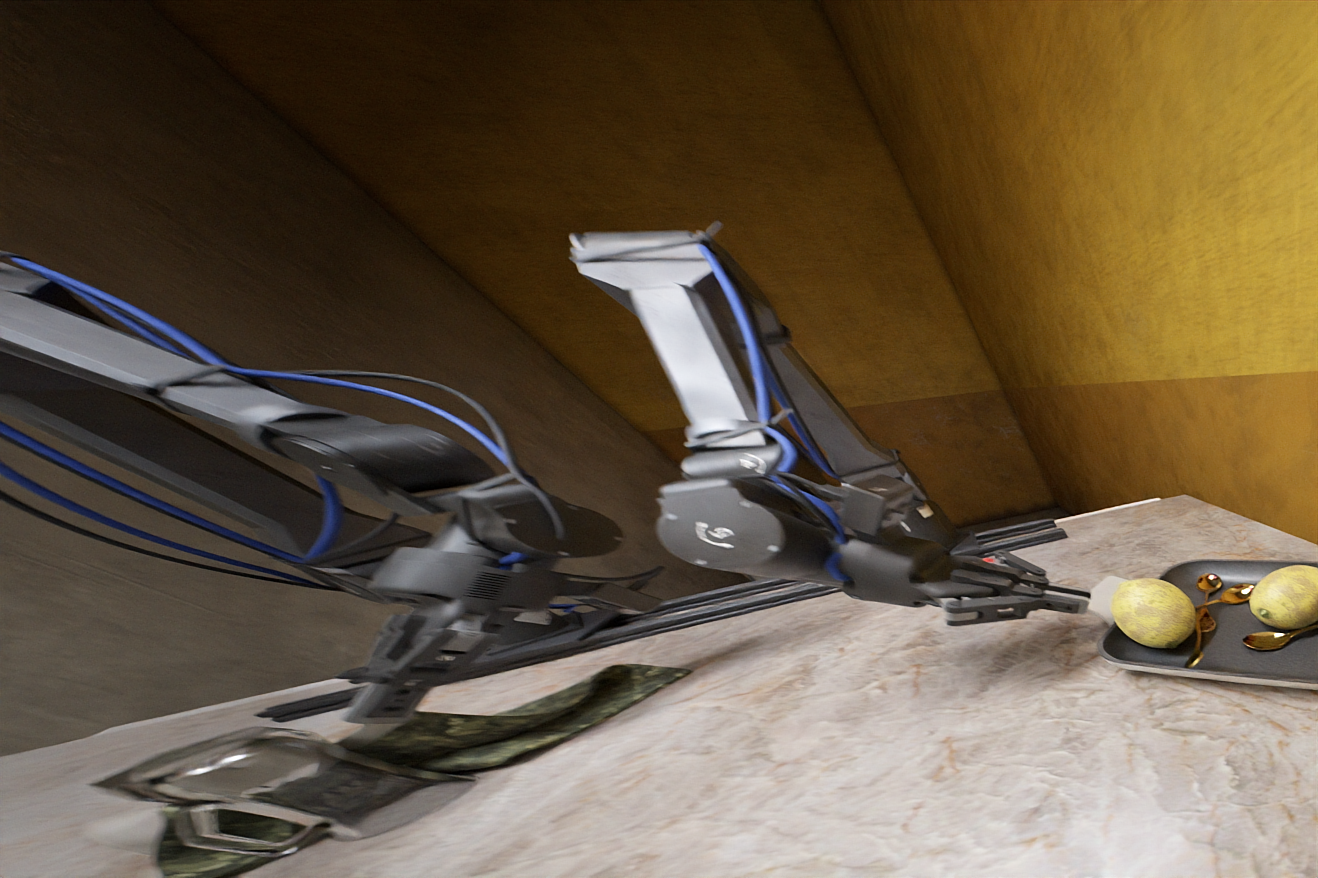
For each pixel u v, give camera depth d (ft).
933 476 10.341
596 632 1.927
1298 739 1.000
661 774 1.108
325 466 0.985
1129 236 2.986
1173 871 0.768
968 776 1.002
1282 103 1.712
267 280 4.023
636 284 1.030
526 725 1.247
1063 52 2.581
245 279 3.878
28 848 1.102
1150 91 2.207
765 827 0.935
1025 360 6.982
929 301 8.461
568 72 5.621
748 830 0.933
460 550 1.114
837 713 1.253
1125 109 2.410
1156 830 0.839
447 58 5.254
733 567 0.835
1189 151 2.201
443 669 1.077
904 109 5.488
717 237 6.909
